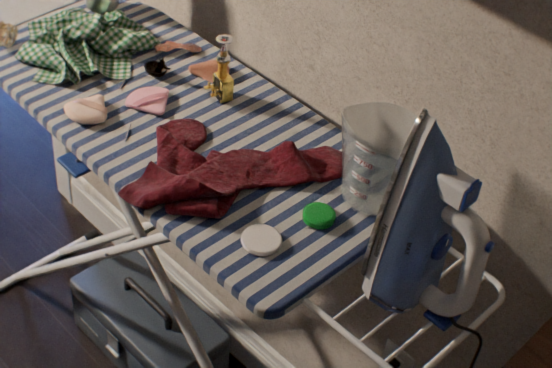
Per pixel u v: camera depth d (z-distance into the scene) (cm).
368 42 137.4
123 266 213.7
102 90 146.8
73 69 147.7
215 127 141.6
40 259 235.5
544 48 113.0
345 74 144.7
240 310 206.9
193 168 131.3
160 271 174.9
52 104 142.6
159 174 128.9
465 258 105.9
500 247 134.9
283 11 149.4
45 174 262.3
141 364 196.5
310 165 135.2
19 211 249.0
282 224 125.7
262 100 148.5
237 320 209.0
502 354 144.8
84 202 245.9
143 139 137.6
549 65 113.6
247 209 127.4
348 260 121.4
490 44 119.6
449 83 128.5
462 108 128.7
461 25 122.0
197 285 216.6
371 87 141.4
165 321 198.1
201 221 124.6
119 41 153.8
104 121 139.2
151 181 128.7
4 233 241.6
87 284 208.0
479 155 130.1
